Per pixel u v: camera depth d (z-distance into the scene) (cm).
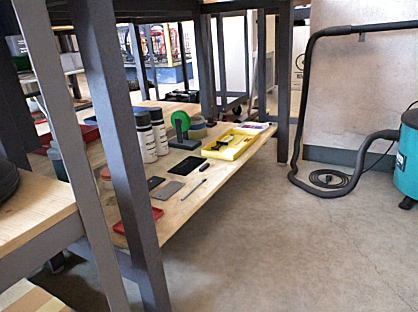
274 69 311.8
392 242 101.0
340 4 127.2
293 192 134.8
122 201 60.0
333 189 134.6
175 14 158.1
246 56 237.1
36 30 34.2
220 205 129.7
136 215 59.9
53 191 45.9
